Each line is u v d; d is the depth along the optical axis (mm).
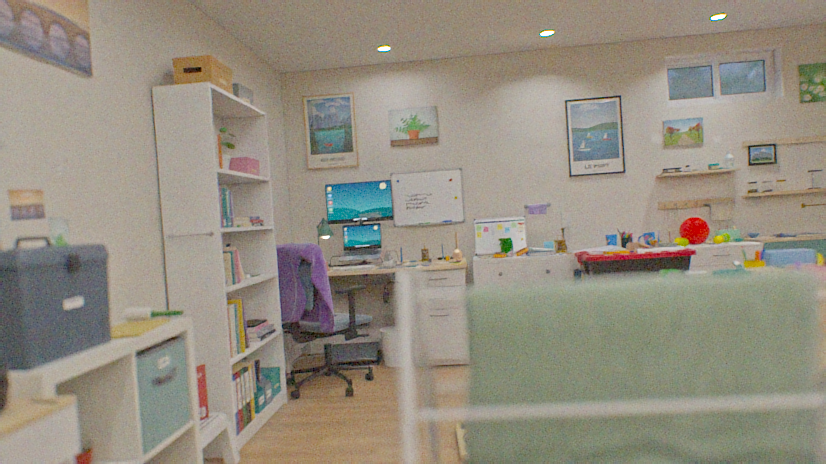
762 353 707
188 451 2118
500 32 4124
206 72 2788
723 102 4512
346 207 4551
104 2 2402
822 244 4164
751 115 4497
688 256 3668
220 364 2715
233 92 3200
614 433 720
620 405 694
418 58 4648
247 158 3235
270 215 3477
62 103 2102
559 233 4647
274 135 4544
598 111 4584
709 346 714
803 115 4464
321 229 4313
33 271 1433
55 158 2047
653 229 4583
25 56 1934
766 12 4080
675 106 4544
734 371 712
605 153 4590
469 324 731
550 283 742
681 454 716
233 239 3500
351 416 3189
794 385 706
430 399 830
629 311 713
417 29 3937
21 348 1409
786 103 4472
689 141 4523
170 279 2725
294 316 3502
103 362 1609
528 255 4294
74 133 2158
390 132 4721
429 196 4717
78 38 2185
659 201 4574
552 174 4639
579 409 695
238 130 3479
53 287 1501
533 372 725
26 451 1183
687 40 4523
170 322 2053
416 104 4718
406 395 716
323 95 4761
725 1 3795
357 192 4539
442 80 4695
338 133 4770
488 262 4276
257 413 3075
